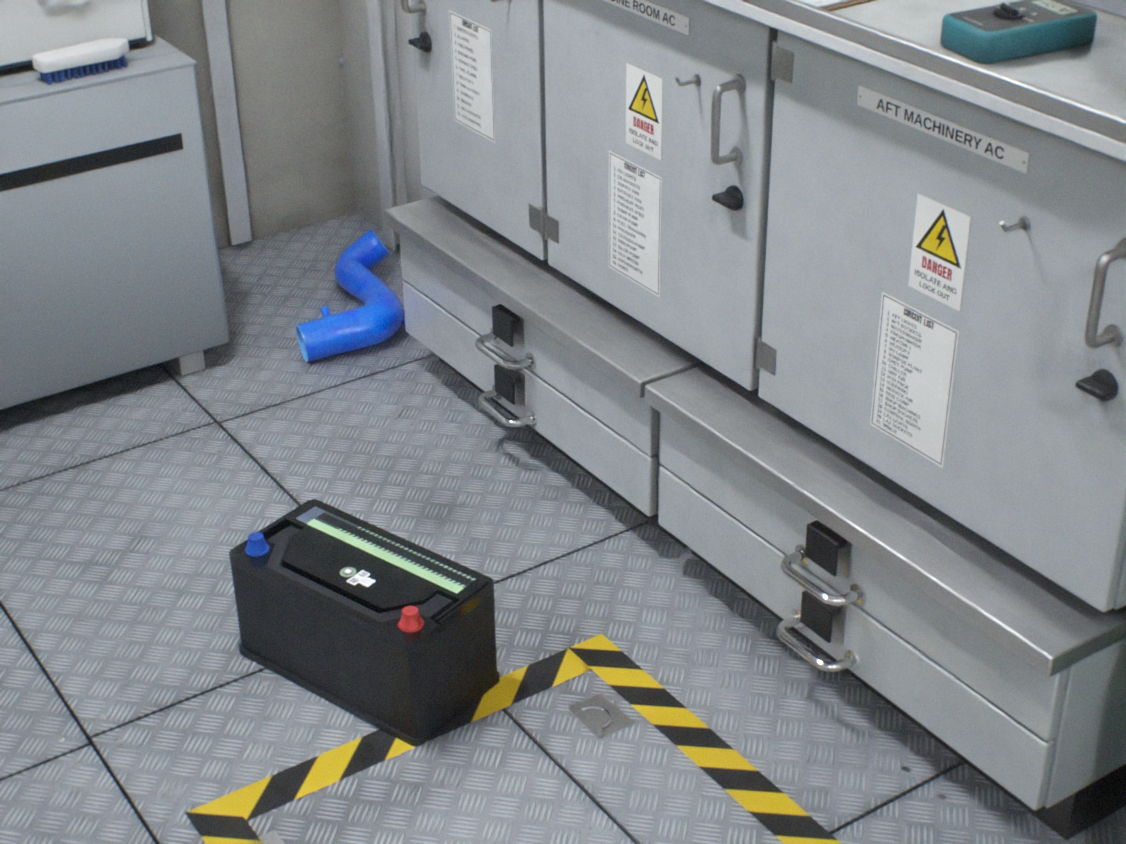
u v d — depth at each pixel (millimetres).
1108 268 1793
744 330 2372
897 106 1984
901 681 2215
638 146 2456
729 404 2430
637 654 2478
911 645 2182
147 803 2225
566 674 2439
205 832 2176
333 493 2863
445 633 2277
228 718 2369
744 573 2453
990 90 1764
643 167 2463
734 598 2592
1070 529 1953
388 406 3113
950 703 2143
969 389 2026
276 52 3606
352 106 3730
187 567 2684
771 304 2303
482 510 2811
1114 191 1756
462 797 2226
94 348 3071
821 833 2158
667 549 2706
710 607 2573
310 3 3603
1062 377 1894
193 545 2736
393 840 2161
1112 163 1748
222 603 2600
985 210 1917
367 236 3519
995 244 1920
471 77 2804
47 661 2485
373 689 2322
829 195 2135
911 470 2159
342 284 3484
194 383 3199
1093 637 1959
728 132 2271
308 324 3234
